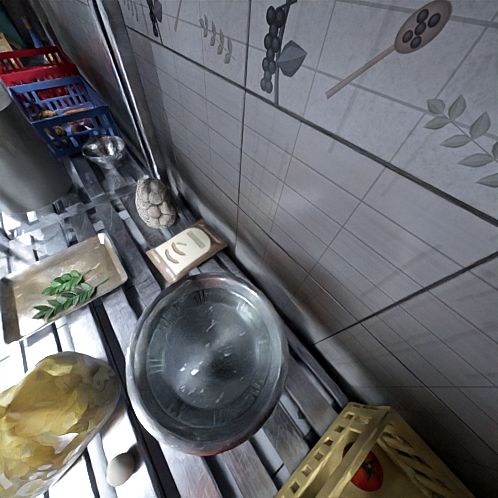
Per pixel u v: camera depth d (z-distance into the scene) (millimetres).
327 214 330
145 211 675
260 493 380
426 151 198
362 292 351
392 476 389
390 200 245
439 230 220
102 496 464
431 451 309
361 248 310
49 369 366
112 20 473
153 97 671
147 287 603
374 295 333
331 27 210
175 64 474
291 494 344
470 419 301
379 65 195
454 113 172
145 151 808
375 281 318
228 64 345
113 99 1135
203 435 364
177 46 434
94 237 673
